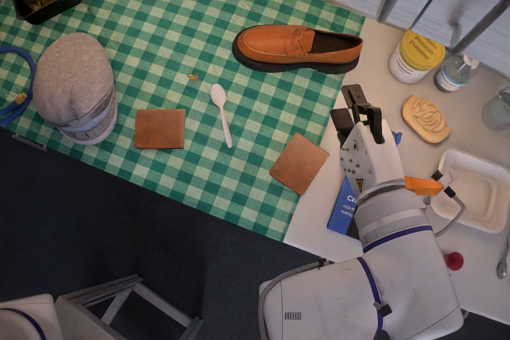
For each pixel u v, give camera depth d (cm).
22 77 98.6
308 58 91.8
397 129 96.1
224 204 93.7
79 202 184.4
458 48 40.2
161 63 98.6
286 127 96.1
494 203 92.6
